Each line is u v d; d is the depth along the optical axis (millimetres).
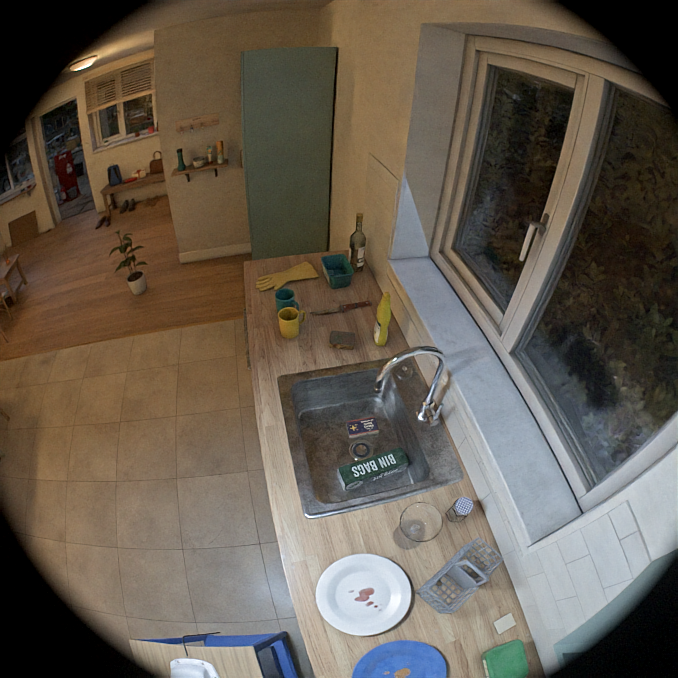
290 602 1391
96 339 2498
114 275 3123
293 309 1394
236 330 2680
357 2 1181
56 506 1460
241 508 1743
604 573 440
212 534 1608
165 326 2660
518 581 744
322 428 1332
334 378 1307
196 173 2682
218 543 1576
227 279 3115
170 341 2553
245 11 1674
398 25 915
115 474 1742
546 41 502
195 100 2196
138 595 1239
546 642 557
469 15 567
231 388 2306
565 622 512
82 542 1358
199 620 1228
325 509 948
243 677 564
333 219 2458
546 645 552
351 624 691
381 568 815
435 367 1207
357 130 1617
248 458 1967
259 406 1183
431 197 1314
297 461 1051
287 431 1121
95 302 2821
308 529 902
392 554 860
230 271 3201
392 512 953
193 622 1211
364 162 1607
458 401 1088
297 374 1285
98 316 2691
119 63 2714
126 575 1306
